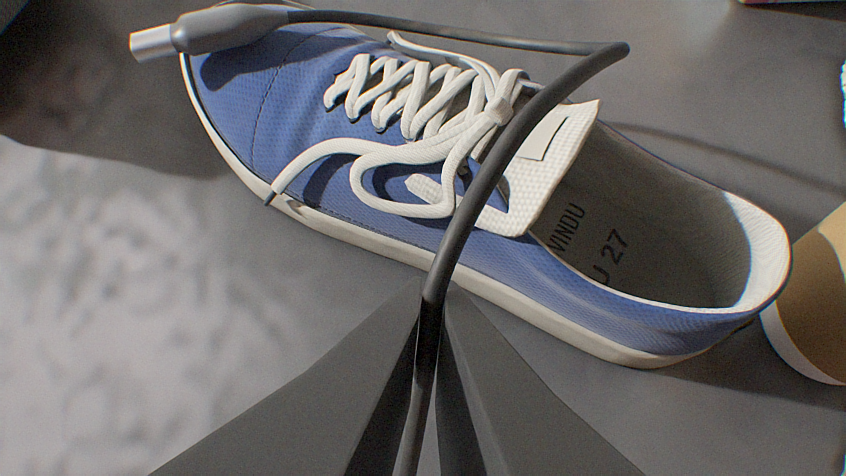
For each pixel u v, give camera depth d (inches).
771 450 6.96
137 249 7.39
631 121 8.57
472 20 9.08
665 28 9.27
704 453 6.90
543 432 2.46
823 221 6.48
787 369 7.34
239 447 2.18
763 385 7.25
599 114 8.58
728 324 5.40
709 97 8.82
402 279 7.46
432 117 5.81
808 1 9.59
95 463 6.42
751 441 6.98
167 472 2.01
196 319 7.07
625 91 8.76
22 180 7.64
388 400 2.87
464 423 2.92
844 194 8.35
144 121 8.07
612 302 5.69
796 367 7.14
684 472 6.81
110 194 7.64
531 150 5.51
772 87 8.98
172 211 7.61
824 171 8.47
